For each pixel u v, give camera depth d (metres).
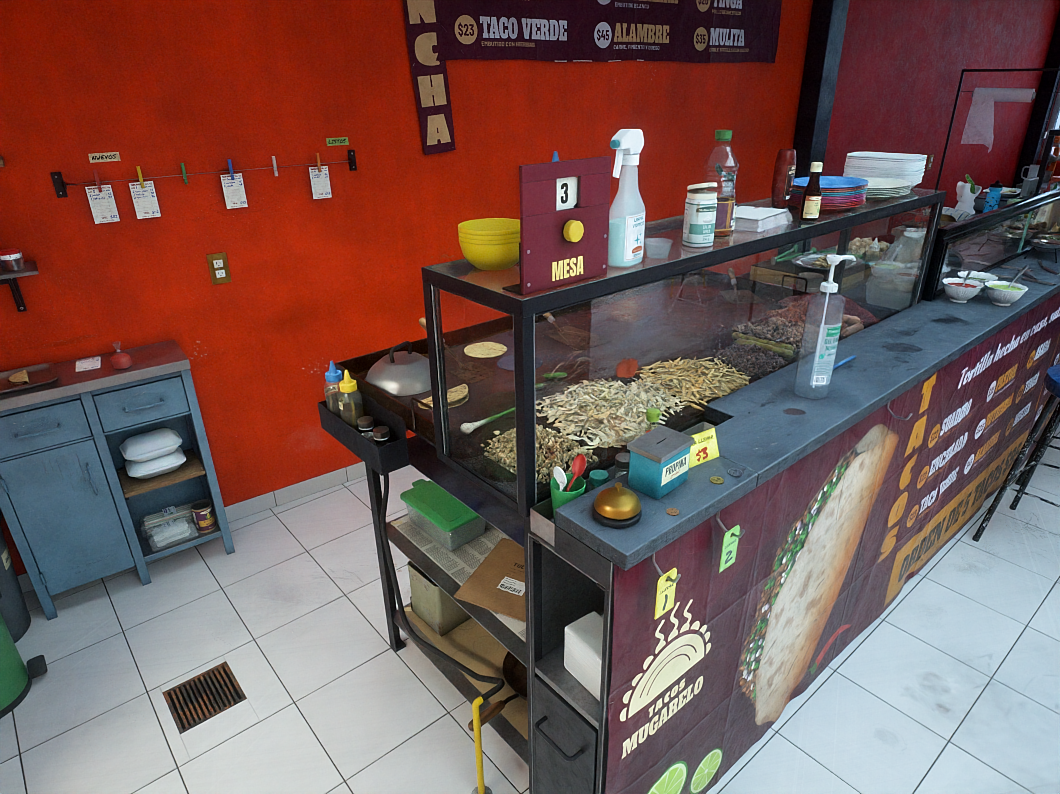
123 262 2.359
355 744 1.927
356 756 1.892
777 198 1.692
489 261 1.257
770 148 4.230
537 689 1.448
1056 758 1.842
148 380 2.323
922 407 1.910
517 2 2.893
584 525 1.158
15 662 2.056
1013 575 2.533
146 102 2.240
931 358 1.821
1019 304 2.245
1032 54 5.939
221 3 2.269
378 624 2.360
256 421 2.847
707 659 1.478
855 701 2.032
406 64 2.710
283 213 2.625
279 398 2.873
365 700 2.067
